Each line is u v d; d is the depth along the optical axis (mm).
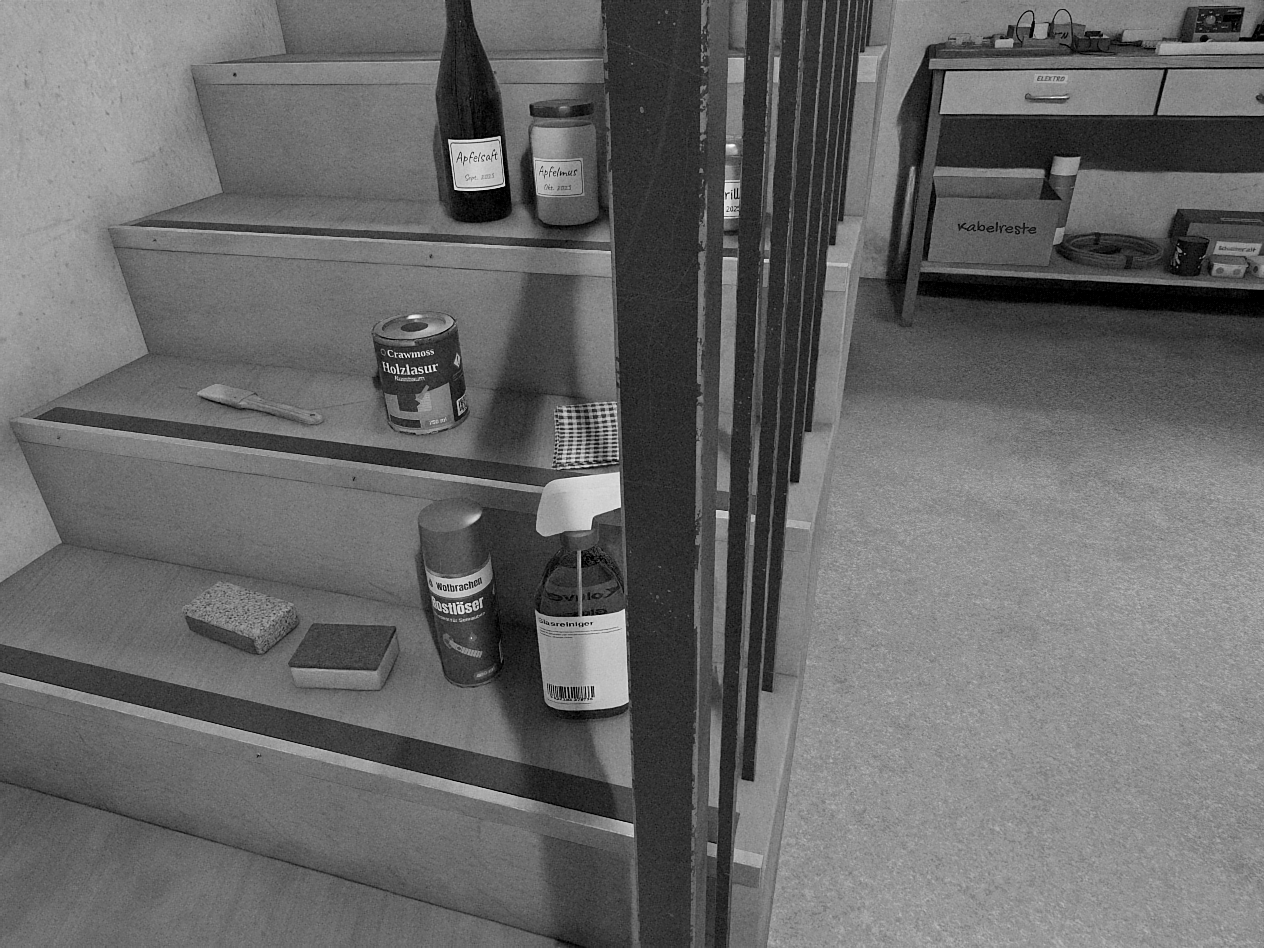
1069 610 1531
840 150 928
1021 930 1024
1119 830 1138
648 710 352
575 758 807
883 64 1114
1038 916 1038
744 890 722
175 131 1263
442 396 988
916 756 1256
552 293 1020
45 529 1138
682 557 308
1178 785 1198
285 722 856
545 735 833
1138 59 2241
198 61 1288
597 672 809
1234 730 1280
